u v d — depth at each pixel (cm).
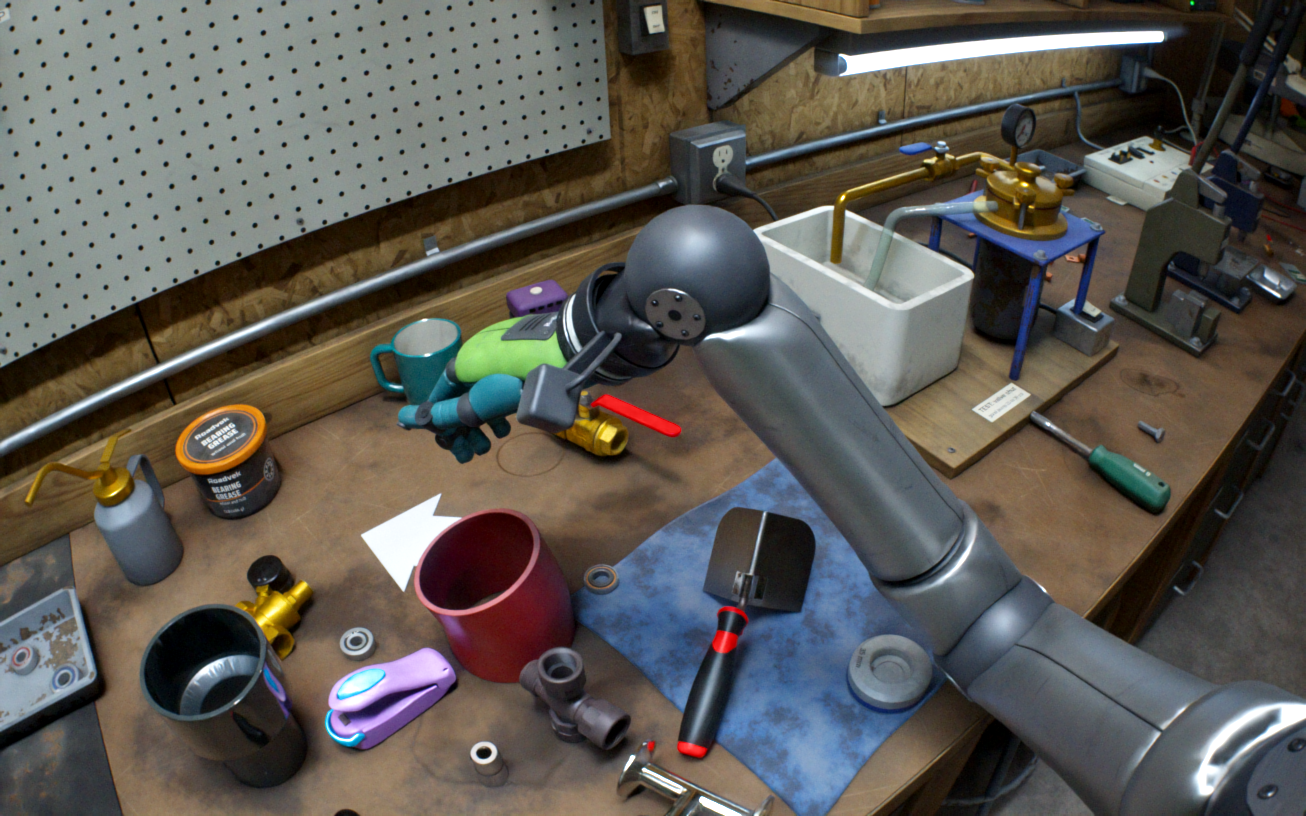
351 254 91.2
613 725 57.1
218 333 85.4
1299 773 18.6
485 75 86.3
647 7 91.8
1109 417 90.6
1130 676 33.5
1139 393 94.1
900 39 93.8
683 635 70.1
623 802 57.6
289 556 78.8
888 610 70.8
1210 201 108.3
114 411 81.0
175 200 72.3
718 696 60.7
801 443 43.8
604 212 109.6
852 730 61.3
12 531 75.7
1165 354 100.9
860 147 132.5
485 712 64.4
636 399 97.2
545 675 57.1
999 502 80.7
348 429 95.1
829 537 78.4
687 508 82.7
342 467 89.6
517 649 64.0
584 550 78.7
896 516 45.8
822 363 42.4
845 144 130.0
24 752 56.8
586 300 44.1
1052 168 154.1
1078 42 125.2
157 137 67.7
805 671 66.3
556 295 96.6
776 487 84.3
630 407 82.9
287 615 69.4
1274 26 281.3
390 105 81.7
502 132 91.5
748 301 40.2
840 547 77.2
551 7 86.2
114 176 66.7
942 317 88.0
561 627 66.5
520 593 61.5
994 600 49.6
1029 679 40.6
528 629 63.3
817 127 124.4
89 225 67.3
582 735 61.6
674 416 94.4
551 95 92.6
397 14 76.5
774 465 86.8
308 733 62.2
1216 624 165.4
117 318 76.5
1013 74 148.4
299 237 86.1
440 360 90.5
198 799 56.0
